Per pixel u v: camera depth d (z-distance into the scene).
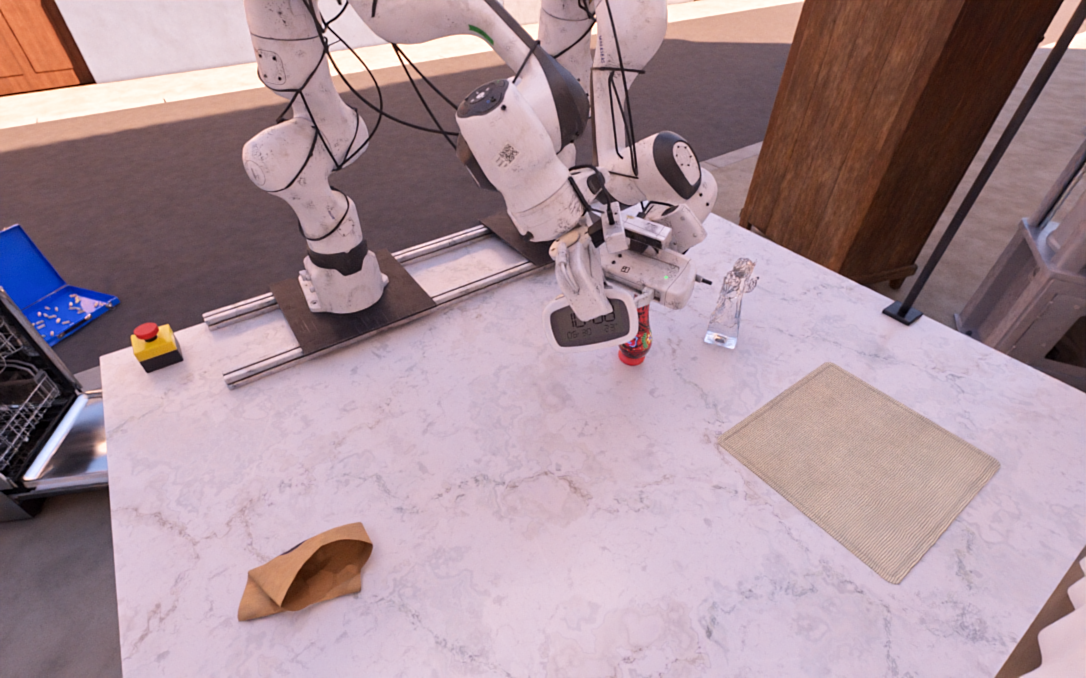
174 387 1.004
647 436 0.905
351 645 0.655
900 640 0.655
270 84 0.834
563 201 0.614
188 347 1.093
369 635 0.663
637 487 0.827
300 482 0.838
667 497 0.813
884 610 0.682
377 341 1.104
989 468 0.847
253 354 1.075
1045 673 0.530
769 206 2.652
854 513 0.787
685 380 1.009
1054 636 0.632
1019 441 0.891
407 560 0.738
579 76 1.109
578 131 0.673
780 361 1.048
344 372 1.032
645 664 0.636
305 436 0.910
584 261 0.632
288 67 0.811
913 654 0.643
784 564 0.730
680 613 0.681
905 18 1.822
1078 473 0.841
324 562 0.729
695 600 0.694
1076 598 0.683
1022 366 1.032
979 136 2.015
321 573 0.718
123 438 0.909
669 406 0.958
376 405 0.964
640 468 0.854
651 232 0.755
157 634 0.666
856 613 0.680
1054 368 1.910
